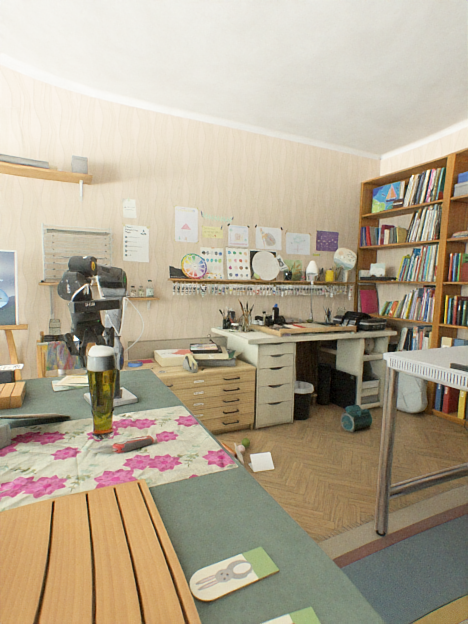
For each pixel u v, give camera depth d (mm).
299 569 547
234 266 3407
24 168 2458
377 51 2302
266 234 3572
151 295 3076
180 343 3291
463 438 2829
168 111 3038
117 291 1278
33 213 2715
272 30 2106
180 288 3265
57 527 588
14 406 1183
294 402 3113
